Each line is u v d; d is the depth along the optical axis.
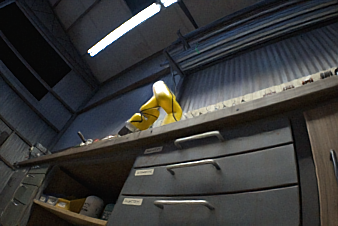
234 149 0.543
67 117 5.396
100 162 1.044
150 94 3.479
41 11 5.204
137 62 5.745
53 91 5.113
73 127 4.887
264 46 2.241
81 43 6.110
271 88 1.621
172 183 0.576
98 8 5.213
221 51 2.455
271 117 0.579
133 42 5.436
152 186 0.612
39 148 2.948
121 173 1.170
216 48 2.444
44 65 5.135
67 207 0.878
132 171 0.730
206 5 4.230
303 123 0.489
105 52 5.965
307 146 0.433
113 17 5.213
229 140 0.580
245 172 0.466
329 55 1.613
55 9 5.734
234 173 0.483
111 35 2.300
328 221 0.257
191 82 2.936
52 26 5.574
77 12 5.504
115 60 5.985
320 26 1.819
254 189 0.418
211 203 0.452
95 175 1.337
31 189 1.214
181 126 0.735
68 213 0.779
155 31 5.035
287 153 0.432
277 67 2.010
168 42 5.091
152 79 3.938
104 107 4.504
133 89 4.225
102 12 5.235
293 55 1.990
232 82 2.292
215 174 0.516
